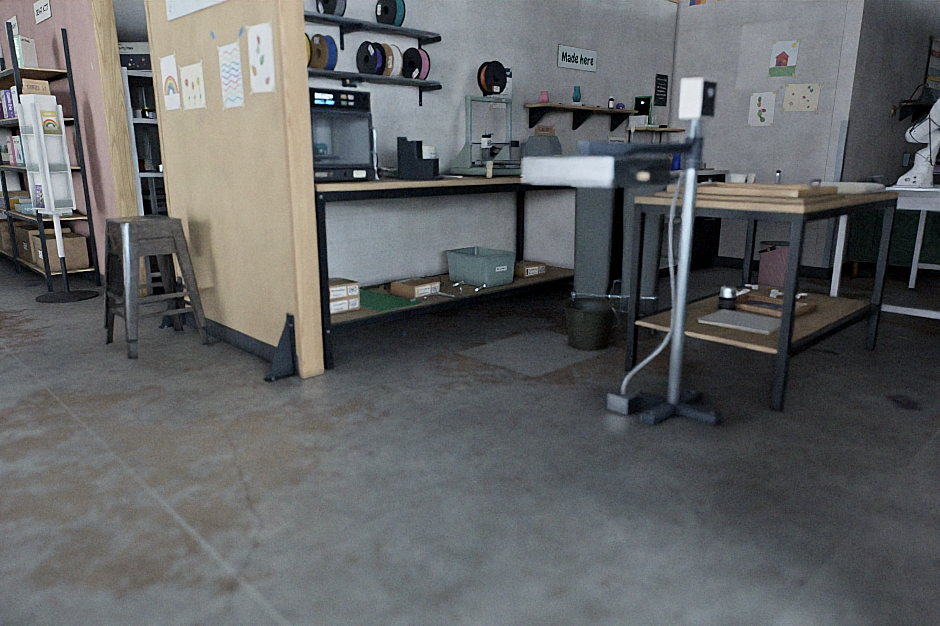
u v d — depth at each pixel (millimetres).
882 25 5479
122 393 2936
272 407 2775
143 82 5109
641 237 3086
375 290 4061
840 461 2301
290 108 2853
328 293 3183
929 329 4032
